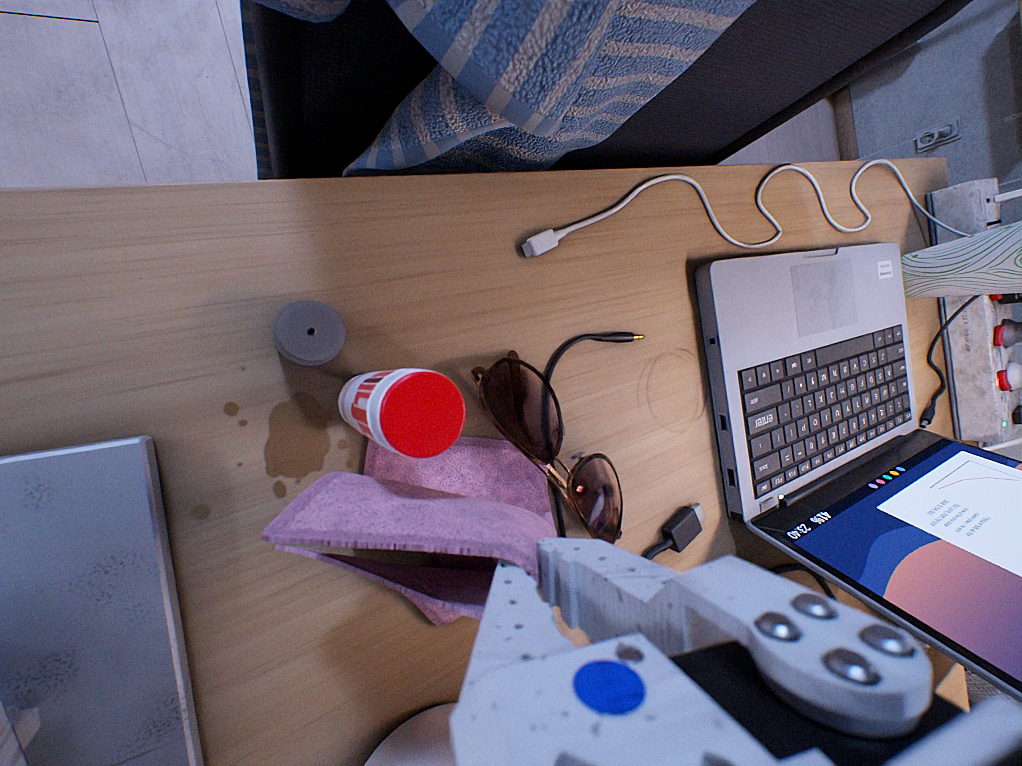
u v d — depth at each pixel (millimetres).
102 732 173
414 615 247
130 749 177
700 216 361
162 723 182
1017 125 1418
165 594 183
